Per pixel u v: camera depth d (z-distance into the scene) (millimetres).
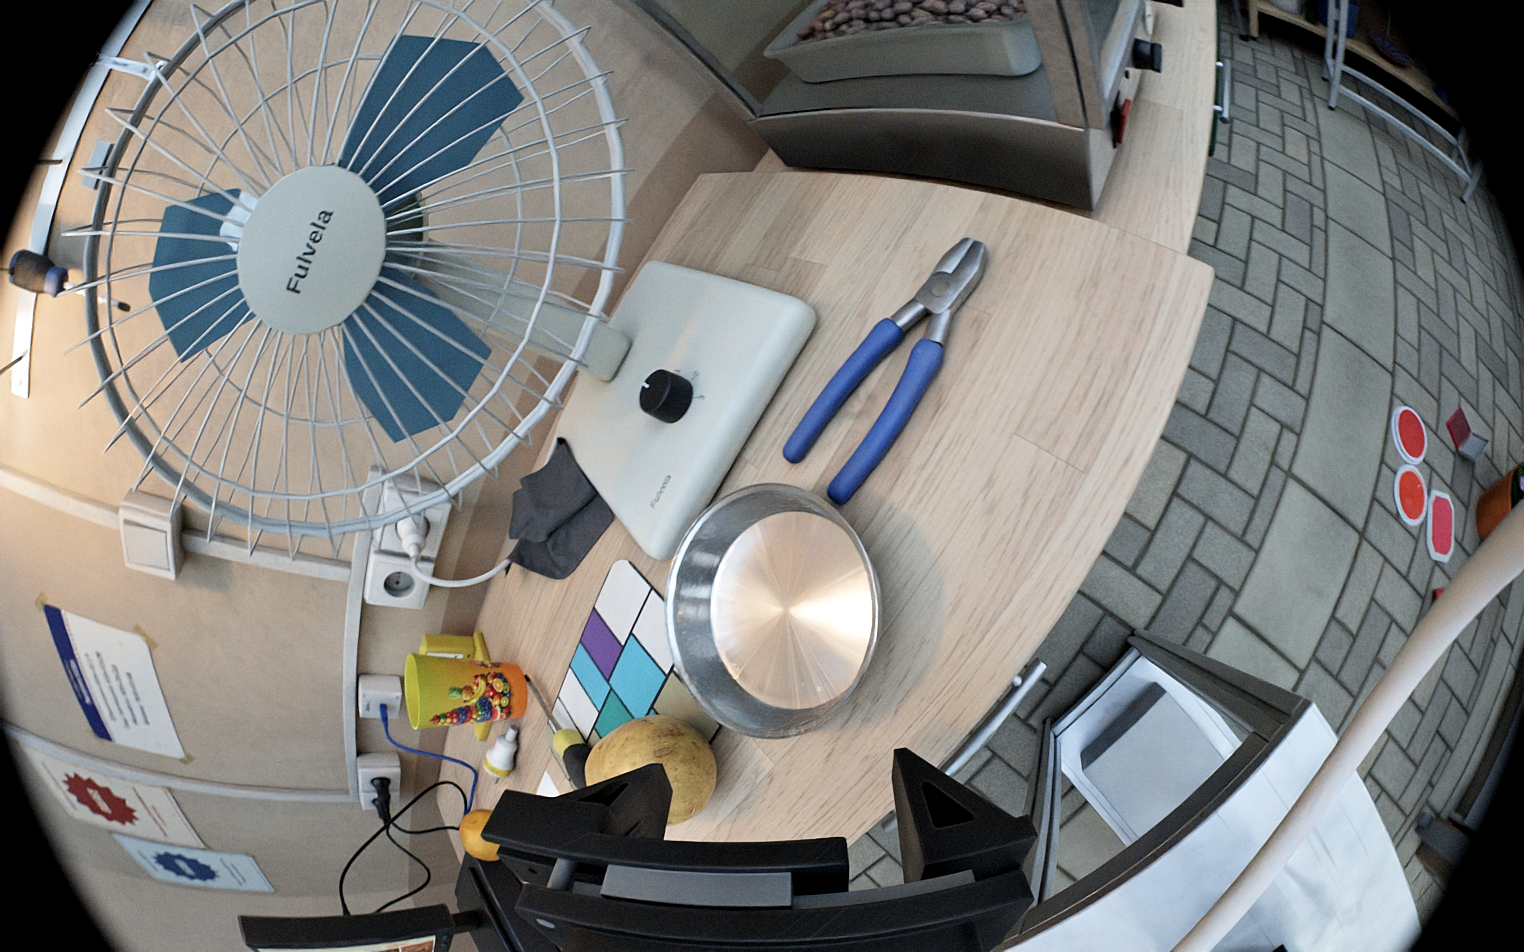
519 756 415
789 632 237
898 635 214
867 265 271
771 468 284
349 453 337
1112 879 176
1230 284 656
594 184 374
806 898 68
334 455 325
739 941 54
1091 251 182
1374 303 314
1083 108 143
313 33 99
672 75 343
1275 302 564
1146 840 183
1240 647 562
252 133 117
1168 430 760
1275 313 565
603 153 359
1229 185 618
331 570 353
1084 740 643
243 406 230
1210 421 694
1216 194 653
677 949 55
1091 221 182
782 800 228
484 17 196
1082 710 671
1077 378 182
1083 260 185
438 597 486
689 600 264
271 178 158
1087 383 179
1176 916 120
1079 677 791
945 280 221
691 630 259
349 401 317
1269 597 537
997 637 185
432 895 742
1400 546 272
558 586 410
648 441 316
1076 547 171
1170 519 732
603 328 333
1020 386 200
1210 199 669
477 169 292
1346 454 422
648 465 310
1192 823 151
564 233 385
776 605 246
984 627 190
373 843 556
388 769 488
